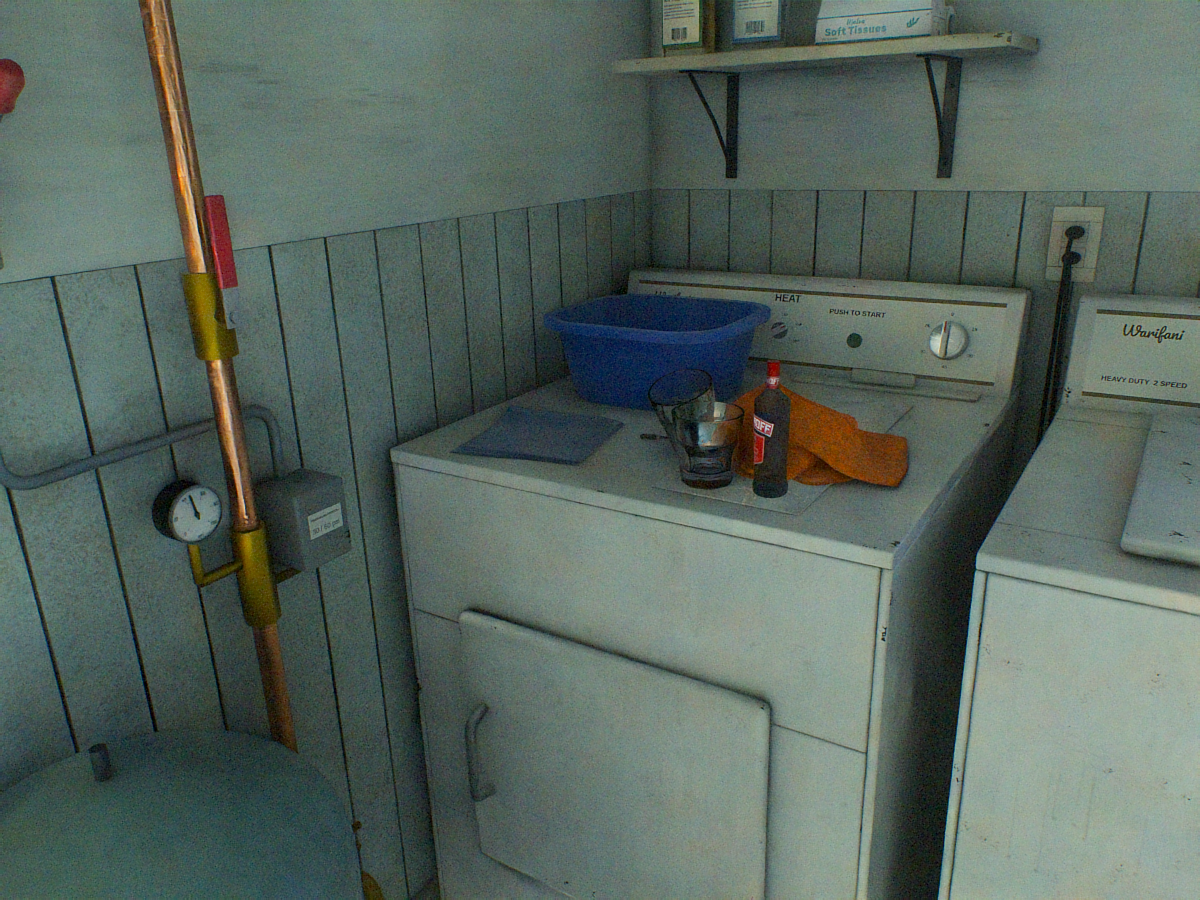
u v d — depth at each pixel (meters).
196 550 1.012
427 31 1.258
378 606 1.352
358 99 1.176
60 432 0.927
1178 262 1.399
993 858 1.011
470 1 1.318
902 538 0.953
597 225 1.683
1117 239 1.433
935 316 1.453
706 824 1.129
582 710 1.185
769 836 1.118
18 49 0.843
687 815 1.142
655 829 1.179
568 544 1.150
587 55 1.574
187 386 1.038
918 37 1.296
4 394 0.878
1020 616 0.914
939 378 1.453
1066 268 1.429
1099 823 0.935
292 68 1.088
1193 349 1.283
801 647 1.013
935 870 1.511
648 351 1.346
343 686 1.318
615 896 1.259
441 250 1.348
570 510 1.132
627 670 1.126
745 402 1.166
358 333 1.237
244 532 1.054
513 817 1.326
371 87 1.191
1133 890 0.937
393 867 1.476
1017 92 1.444
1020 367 1.444
